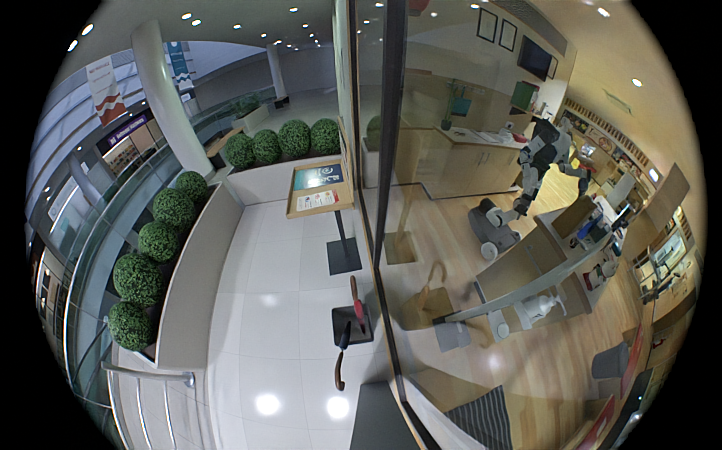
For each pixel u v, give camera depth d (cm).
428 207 201.6
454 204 205.3
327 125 164.5
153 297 57.9
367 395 64.5
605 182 172.1
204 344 85.6
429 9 69.8
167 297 67.3
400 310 124.2
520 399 54.0
